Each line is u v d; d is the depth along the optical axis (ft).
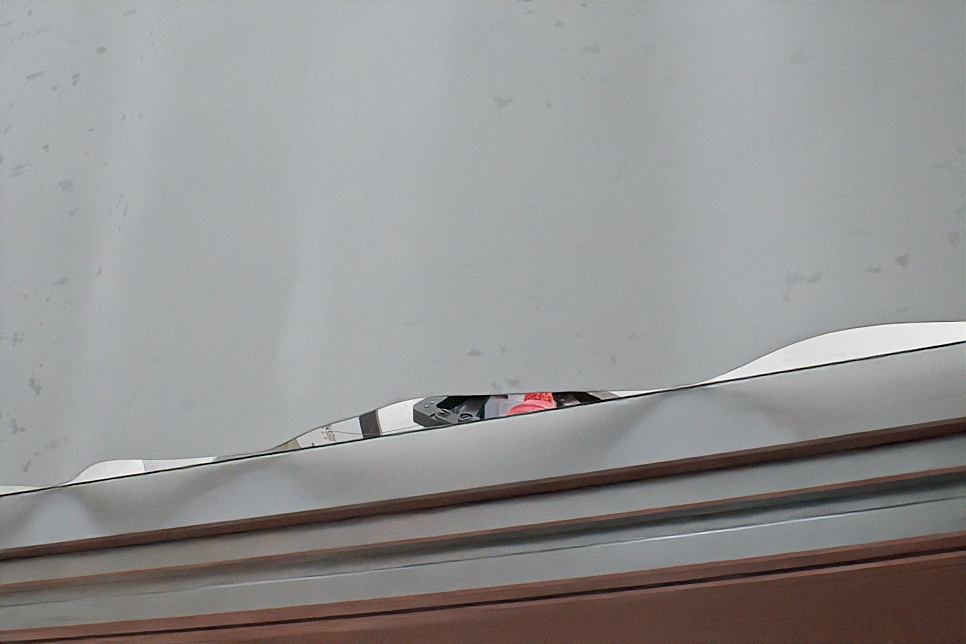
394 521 2.221
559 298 2.128
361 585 2.206
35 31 2.984
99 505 2.472
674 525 2.039
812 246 1.927
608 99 2.246
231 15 2.729
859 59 1.999
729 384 2.007
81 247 2.719
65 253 2.722
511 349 2.113
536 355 2.101
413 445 2.215
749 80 2.108
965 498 1.824
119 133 2.782
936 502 1.841
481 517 2.153
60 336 2.653
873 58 1.994
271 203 2.522
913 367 1.888
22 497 2.568
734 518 2.000
